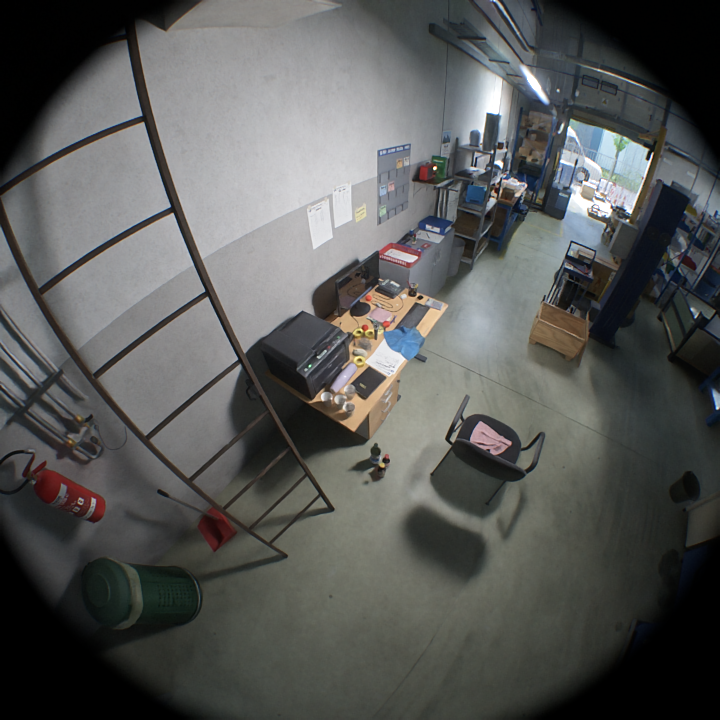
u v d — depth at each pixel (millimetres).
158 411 1301
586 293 3647
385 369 1921
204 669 1077
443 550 1734
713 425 2001
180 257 1101
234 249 1337
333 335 1759
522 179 7003
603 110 5002
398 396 2601
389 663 1212
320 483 2114
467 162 3609
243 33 710
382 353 2019
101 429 1017
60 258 649
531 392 2606
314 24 901
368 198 2095
